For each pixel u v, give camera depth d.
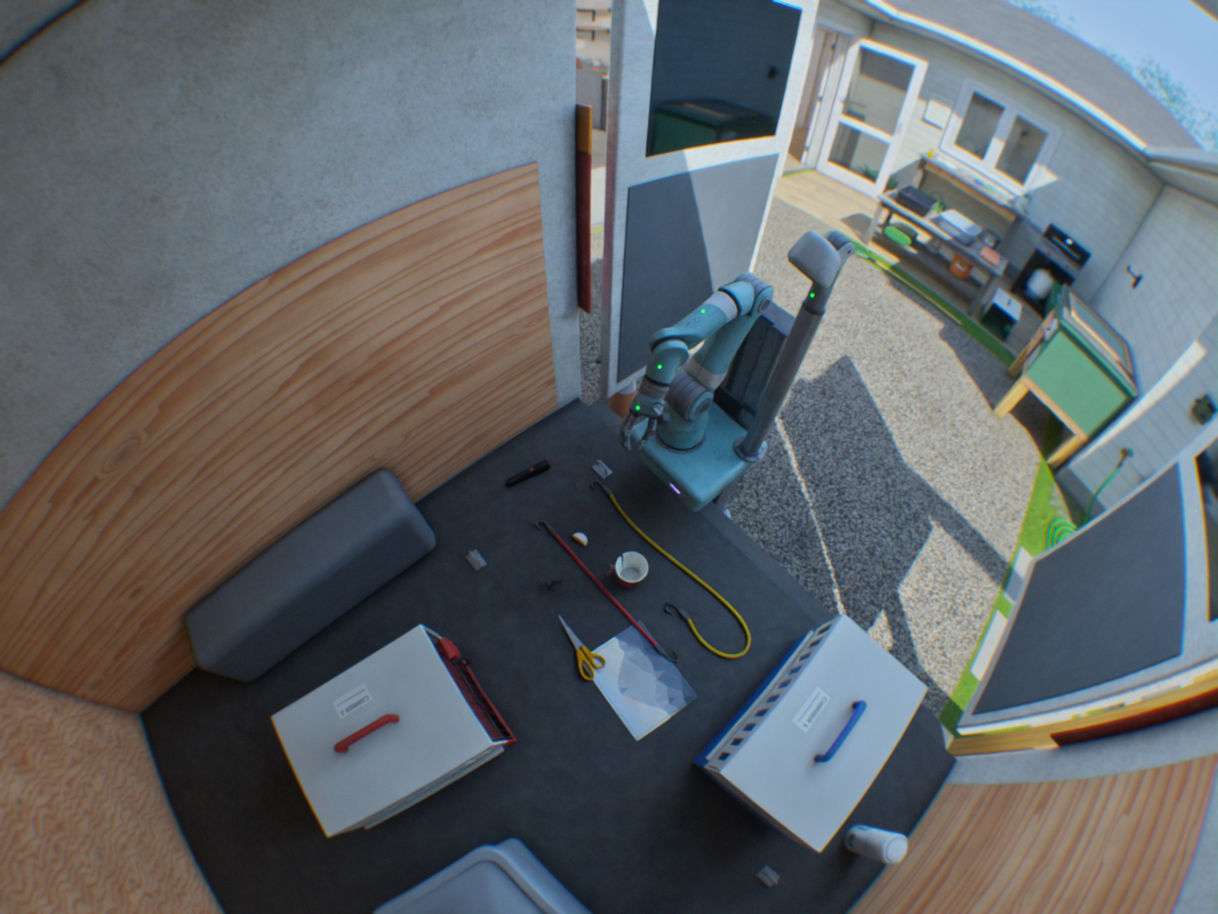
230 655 0.835
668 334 0.868
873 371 2.708
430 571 1.251
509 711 1.051
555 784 0.952
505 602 1.218
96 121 0.193
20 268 0.199
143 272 0.410
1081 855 0.303
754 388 1.162
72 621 0.506
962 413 2.570
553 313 1.251
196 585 0.835
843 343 2.841
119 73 0.175
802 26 0.907
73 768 0.381
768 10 0.796
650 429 0.992
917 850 0.740
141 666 0.757
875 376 2.683
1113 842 0.257
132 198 0.323
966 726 1.002
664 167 1.064
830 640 0.910
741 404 1.235
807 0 0.823
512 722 1.035
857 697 0.834
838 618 0.953
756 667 1.143
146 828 0.505
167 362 0.530
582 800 0.932
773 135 1.244
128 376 0.474
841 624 0.931
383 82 0.513
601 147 4.808
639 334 1.562
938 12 2.737
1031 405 2.714
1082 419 1.986
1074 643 0.777
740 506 2.105
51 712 0.411
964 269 3.221
